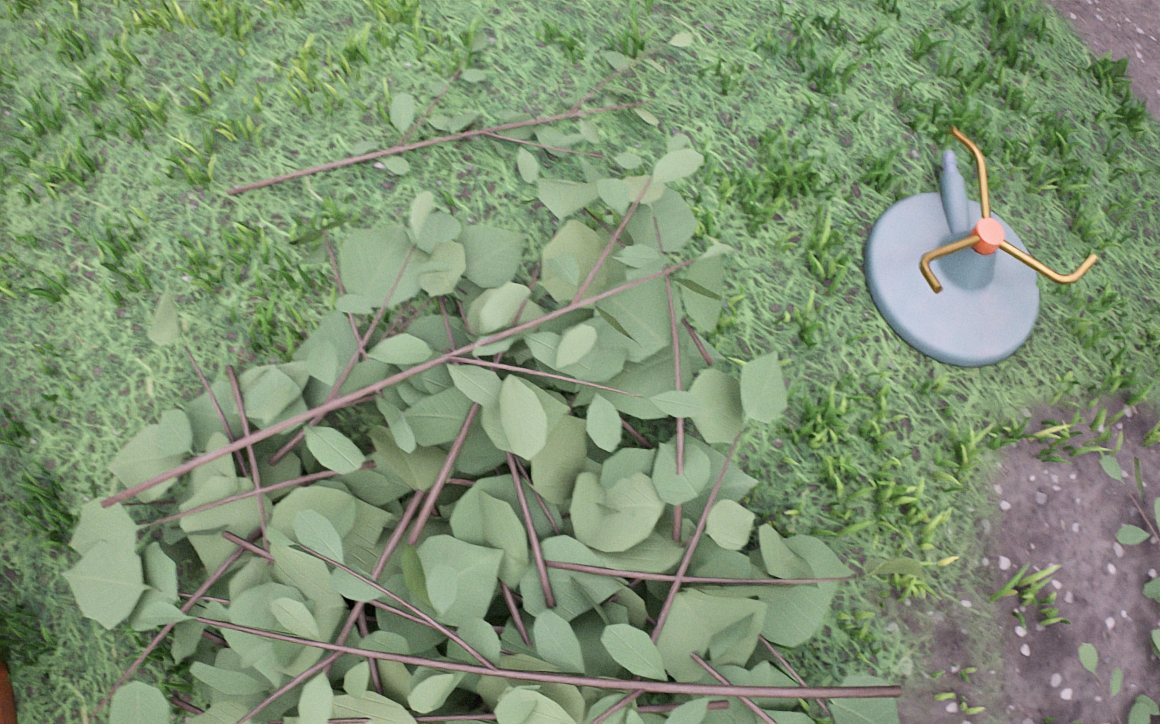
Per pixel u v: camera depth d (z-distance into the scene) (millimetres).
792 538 591
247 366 737
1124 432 723
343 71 855
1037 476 707
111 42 887
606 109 805
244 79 859
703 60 871
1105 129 860
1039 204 815
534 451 507
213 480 569
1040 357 750
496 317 546
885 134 841
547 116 839
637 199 565
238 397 607
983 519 693
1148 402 734
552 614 495
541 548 553
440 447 598
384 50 872
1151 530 687
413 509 534
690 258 781
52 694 624
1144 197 826
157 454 613
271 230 788
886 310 752
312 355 561
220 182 809
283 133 831
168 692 627
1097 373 745
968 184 821
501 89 852
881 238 773
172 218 794
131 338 746
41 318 753
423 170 814
